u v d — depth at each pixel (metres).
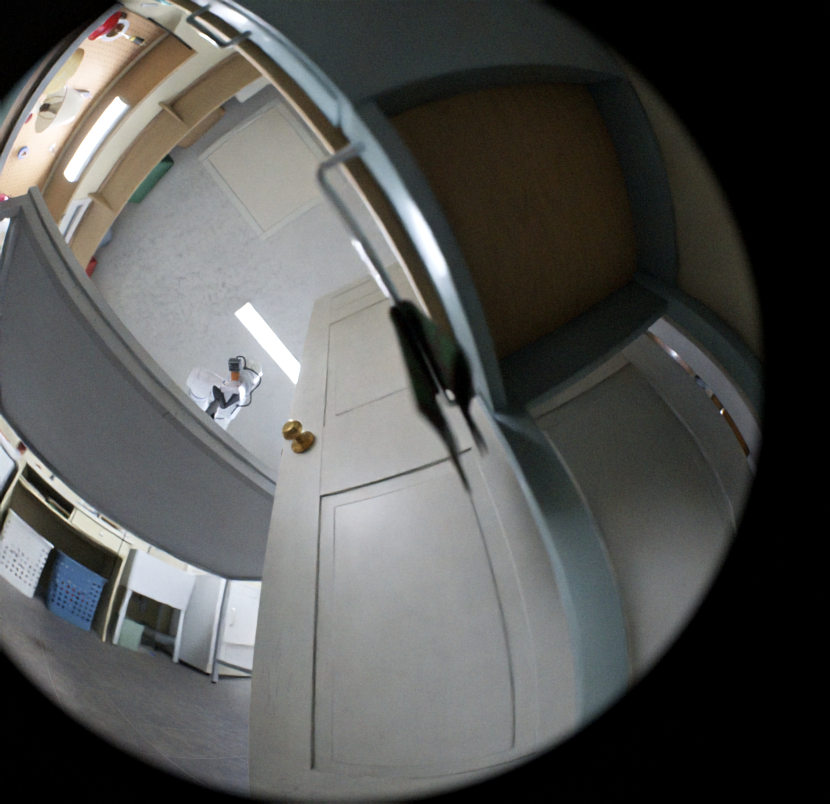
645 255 0.199
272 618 0.307
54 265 0.277
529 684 0.086
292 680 0.204
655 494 0.145
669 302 0.169
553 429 0.336
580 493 0.241
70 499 1.043
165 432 0.548
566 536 0.144
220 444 0.551
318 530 0.423
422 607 0.248
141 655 0.732
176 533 0.984
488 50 0.067
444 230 0.180
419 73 0.099
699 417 0.122
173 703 0.298
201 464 0.613
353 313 1.102
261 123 1.205
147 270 1.784
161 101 0.739
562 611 0.141
